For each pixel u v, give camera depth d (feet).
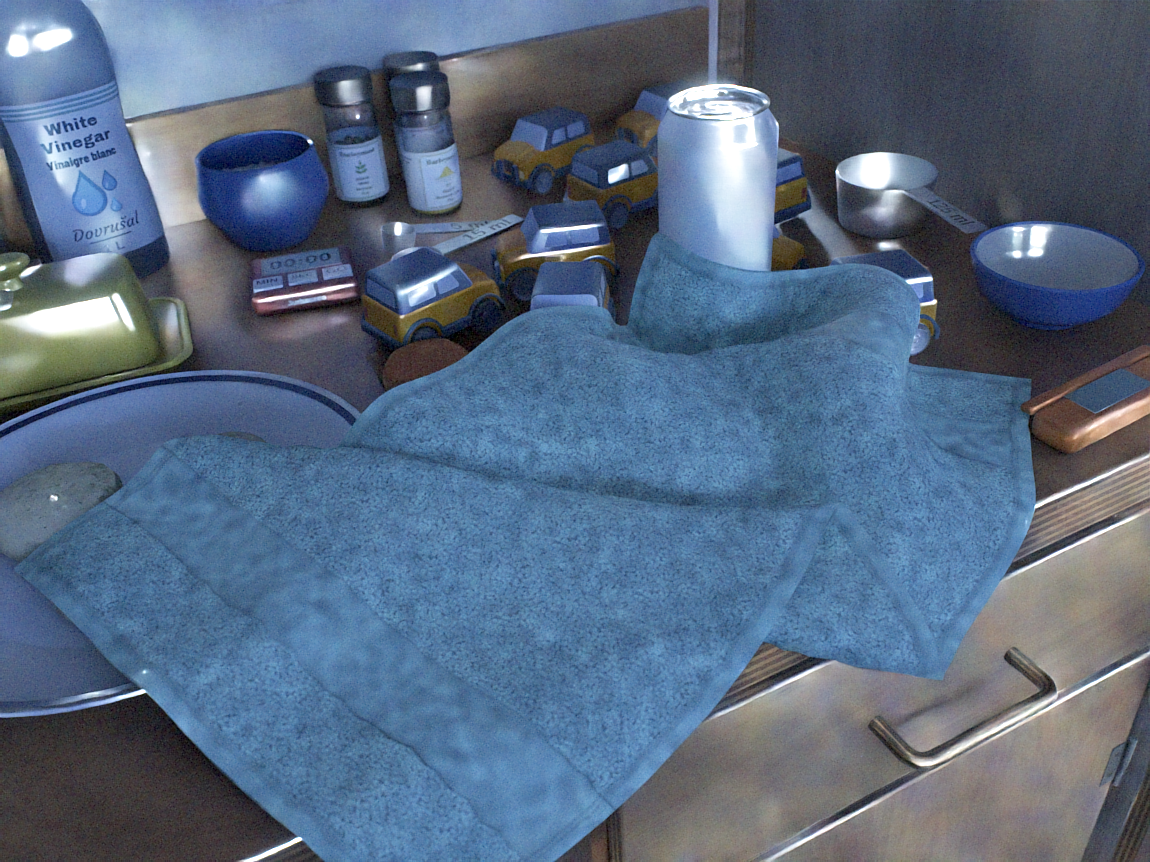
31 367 2.104
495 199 2.879
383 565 1.540
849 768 1.936
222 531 1.631
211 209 2.584
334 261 2.459
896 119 2.805
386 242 2.600
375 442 1.690
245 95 2.807
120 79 2.668
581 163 2.632
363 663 1.468
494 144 3.170
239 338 2.322
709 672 1.450
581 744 1.397
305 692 1.422
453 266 2.171
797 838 2.005
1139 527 1.997
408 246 2.610
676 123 1.837
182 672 1.400
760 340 2.040
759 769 1.787
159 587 1.536
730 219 1.876
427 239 2.691
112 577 1.543
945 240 2.510
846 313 1.925
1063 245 2.245
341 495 1.602
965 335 2.150
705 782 1.727
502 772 1.360
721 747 1.696
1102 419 1.798
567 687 1.430
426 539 1.558
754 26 3.229
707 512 1.621
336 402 1.954
